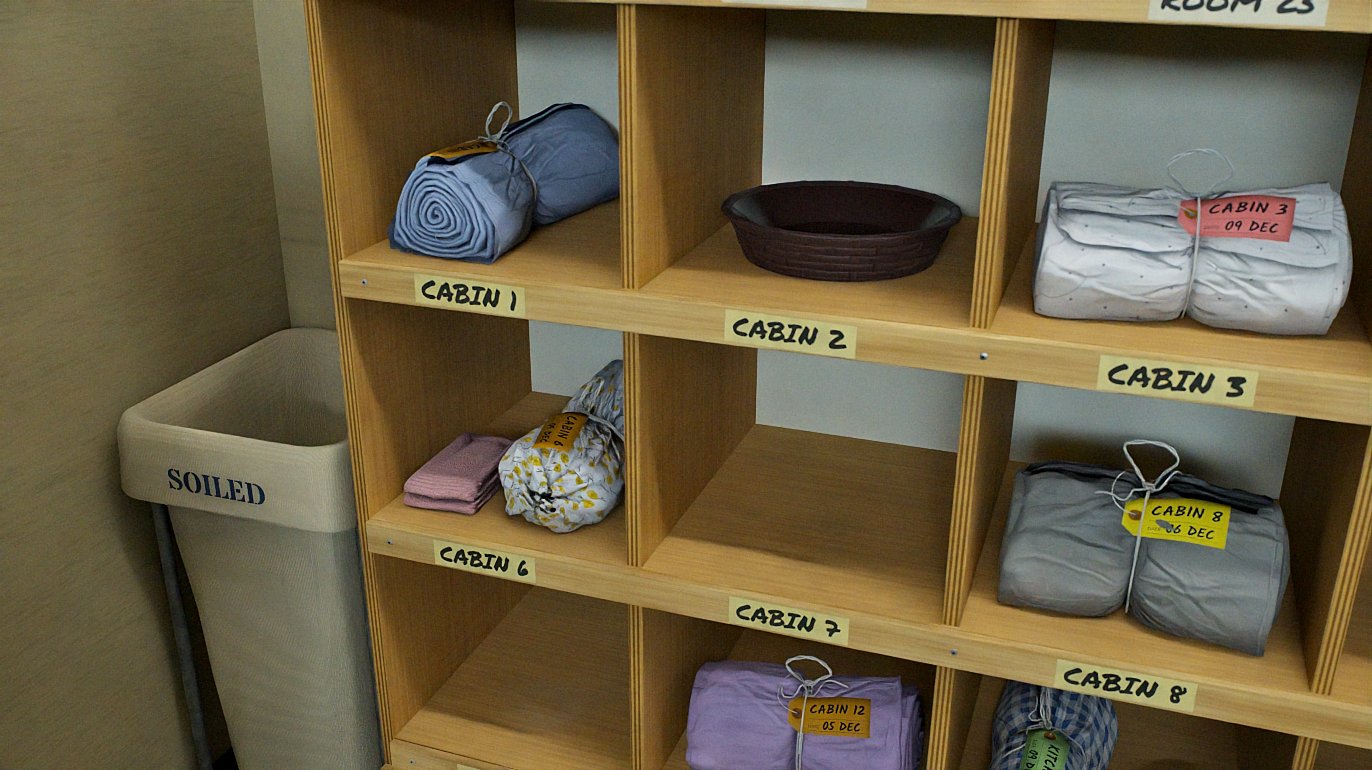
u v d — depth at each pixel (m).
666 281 1.266
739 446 1.650
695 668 1.603
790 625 1.299
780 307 1.190
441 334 1.562
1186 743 1.570
